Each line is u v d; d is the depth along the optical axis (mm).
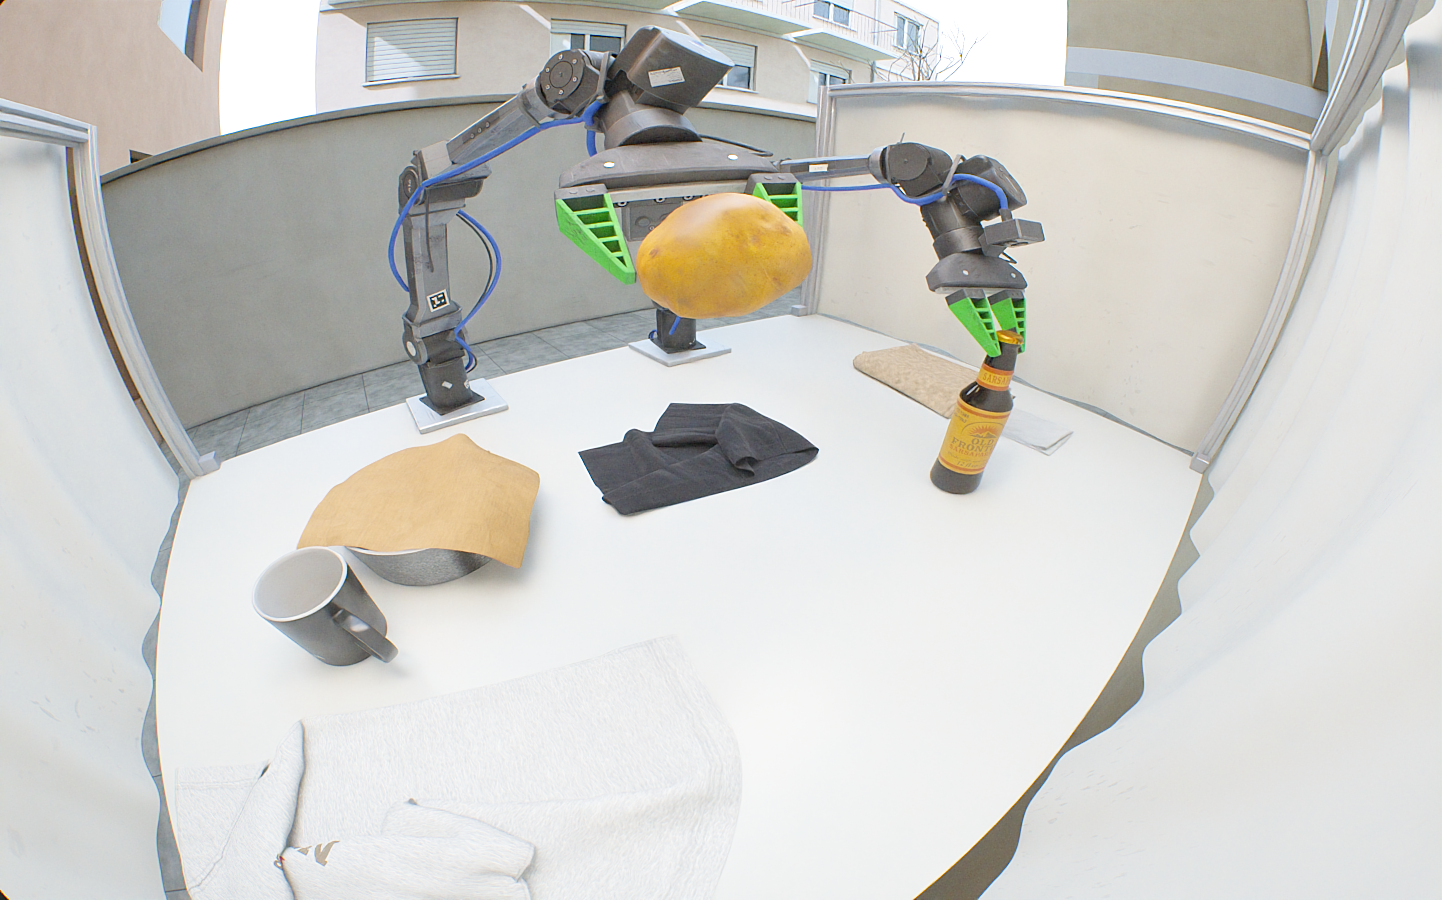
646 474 587
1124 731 213
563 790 260
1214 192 475
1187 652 286
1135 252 637
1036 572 457
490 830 204
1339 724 67
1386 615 70
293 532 458
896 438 690
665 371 872
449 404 704
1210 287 556
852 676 359
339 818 199
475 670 343
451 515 408
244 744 226
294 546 439
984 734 302
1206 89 1563
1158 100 432
